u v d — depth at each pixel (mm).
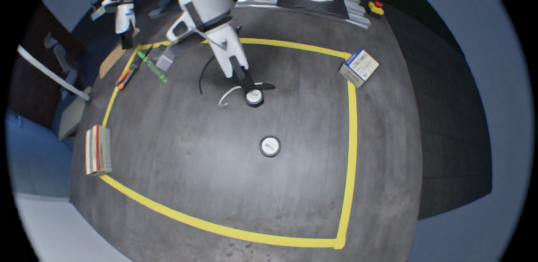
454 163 1272
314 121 408
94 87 460
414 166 370
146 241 306
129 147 384
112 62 491
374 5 520
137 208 334
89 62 1637
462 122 1455
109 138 386
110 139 390
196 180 365
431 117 1462
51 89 1157
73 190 316
